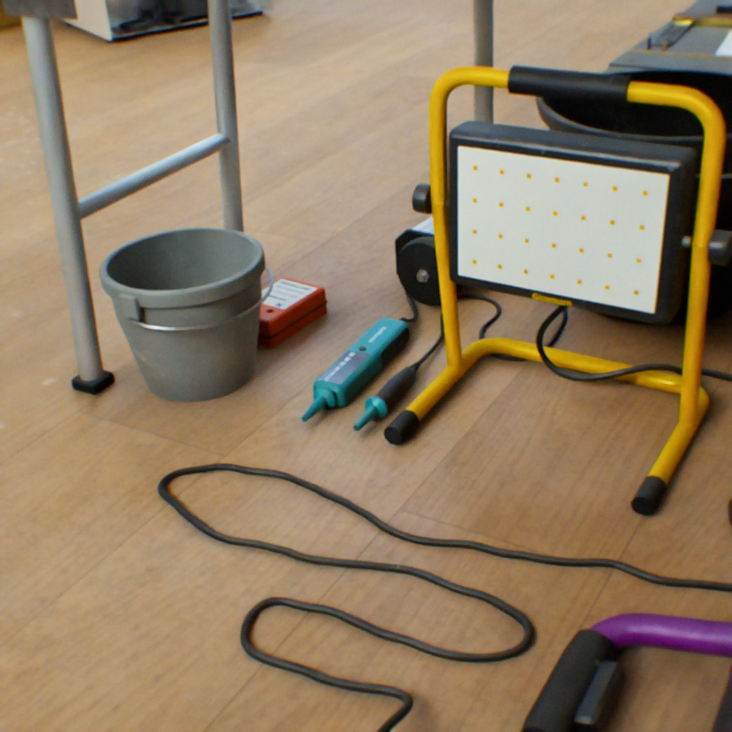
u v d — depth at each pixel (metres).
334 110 2.001
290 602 0.821
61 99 0.970
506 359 1.135
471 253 0.962
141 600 0.841
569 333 1.184
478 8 1.274
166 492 0.955
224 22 1.146
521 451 0.990
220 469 0.989
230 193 1.251
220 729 0.723
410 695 0.740
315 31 2.605
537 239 0.921
